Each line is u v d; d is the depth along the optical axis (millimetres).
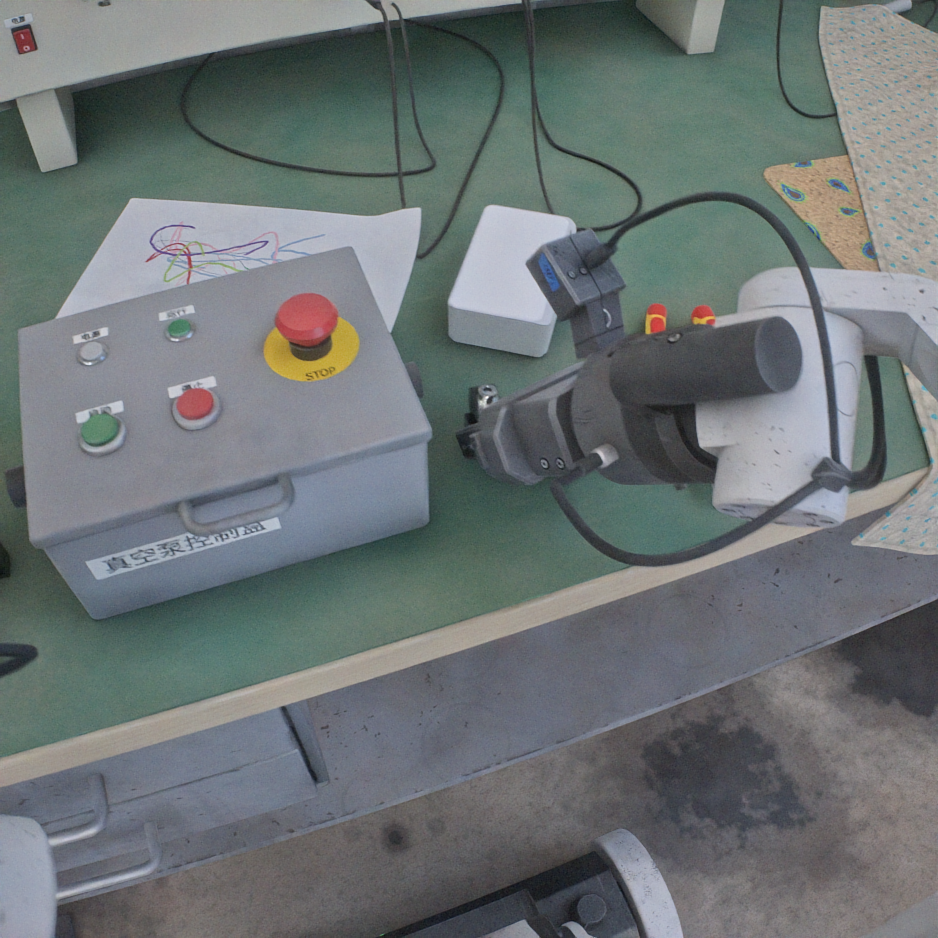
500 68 975
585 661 1278
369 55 994
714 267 788
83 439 510
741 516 446
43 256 777
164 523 512
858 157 900
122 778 689
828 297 402
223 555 559
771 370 374
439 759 1188
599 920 1016
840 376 403
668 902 1078
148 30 760
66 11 714
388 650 569
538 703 1239
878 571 1378
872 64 1036
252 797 825
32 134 814
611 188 851
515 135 900
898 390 710
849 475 382
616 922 1048
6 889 254
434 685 1250
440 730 1212
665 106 947
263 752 743
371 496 566
